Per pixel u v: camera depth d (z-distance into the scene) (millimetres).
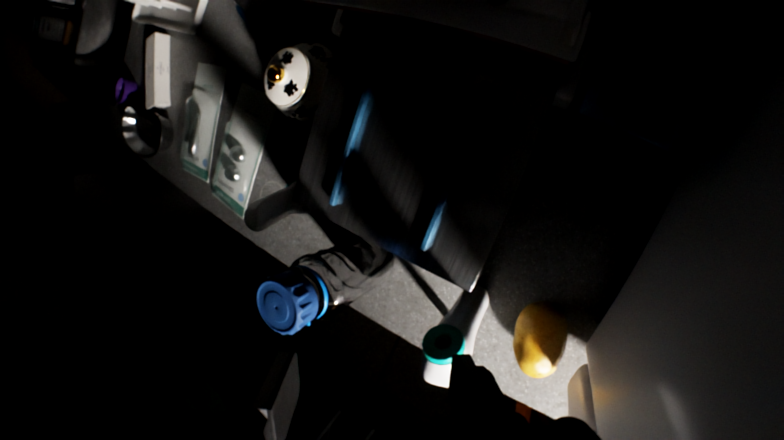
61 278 1334
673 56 170
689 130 263
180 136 558
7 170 1208
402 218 322
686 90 173
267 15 438
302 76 355
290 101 368
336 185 336
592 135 304
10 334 1086
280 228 482
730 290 133
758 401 82
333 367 1690
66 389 1476
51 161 1077
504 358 376
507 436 82
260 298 276
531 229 343
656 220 289
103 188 1114
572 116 276
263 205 312
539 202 336
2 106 1066
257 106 465
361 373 1620
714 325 135
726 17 149
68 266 1359
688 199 224
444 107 289
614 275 314
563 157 319
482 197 288
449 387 132
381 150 319
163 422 74
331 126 338
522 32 186
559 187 325
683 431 116
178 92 546
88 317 1554
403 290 415
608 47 187
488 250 293
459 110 284
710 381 117
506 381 379
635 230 300
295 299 259
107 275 1613
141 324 1966
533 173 334
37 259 1179
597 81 208
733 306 126
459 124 286
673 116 190
